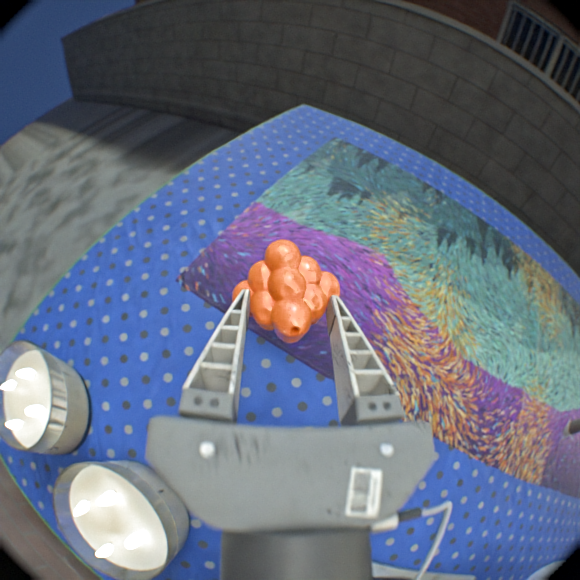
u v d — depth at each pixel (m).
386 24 0.959
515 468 0.296
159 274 0.429
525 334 0.449
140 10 1.320
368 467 0.091
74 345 0.342
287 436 0.100
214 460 0.088
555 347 0.440
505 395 0.374
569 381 0.393
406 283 0.476
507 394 0.375
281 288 0.185
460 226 0.593
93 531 0.161
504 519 0.241
